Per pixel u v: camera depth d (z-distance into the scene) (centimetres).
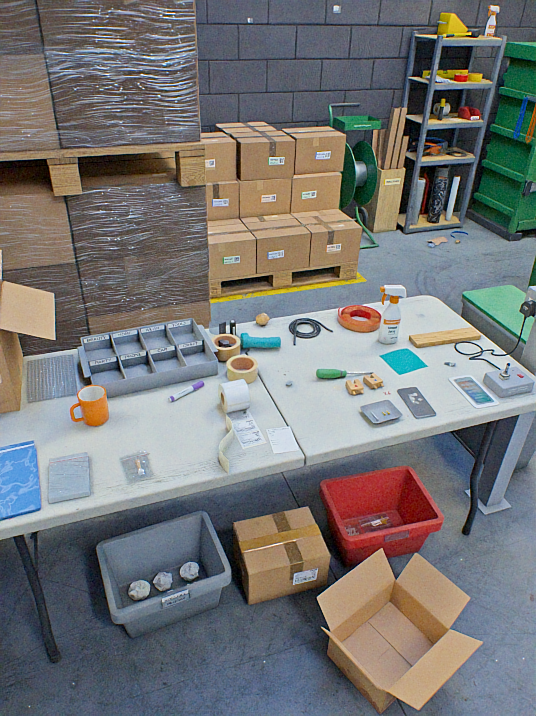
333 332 213.7
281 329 214.3
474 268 443.6
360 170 445.1
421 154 460.6
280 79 428.5
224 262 376.9
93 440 160.4
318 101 447.4
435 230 509.6
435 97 479.7
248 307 380.0
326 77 439.3
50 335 162.8
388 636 190.7
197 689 175.5
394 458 263.5
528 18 469.7
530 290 190.2
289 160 396.2
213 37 397.4
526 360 202.4
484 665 184.4
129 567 202.0
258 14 399.1
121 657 183.0
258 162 390.1
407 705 173.4
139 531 197.8
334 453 161.1
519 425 214.2
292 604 200.3
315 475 252.9
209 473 151.1
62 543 218.8
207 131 430.9
